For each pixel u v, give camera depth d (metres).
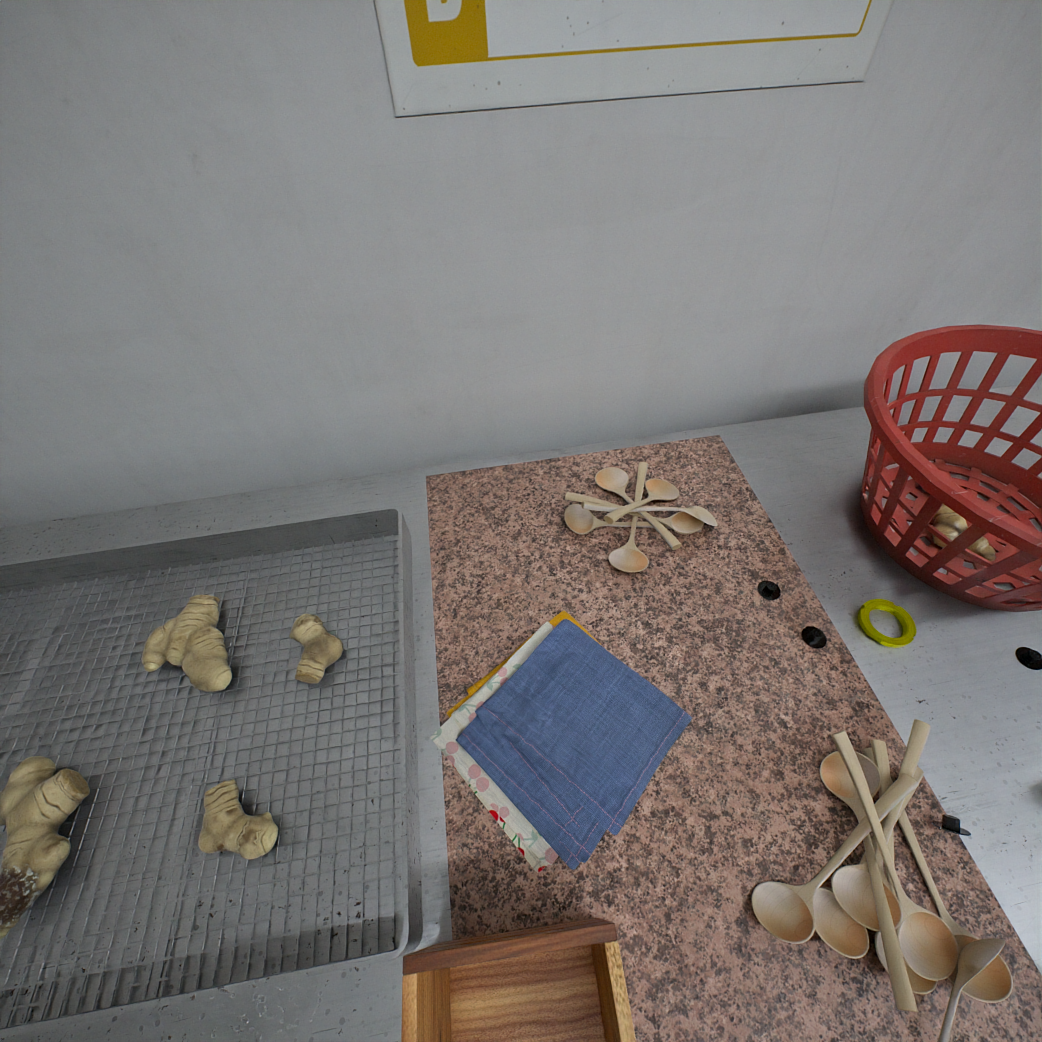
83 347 0.510
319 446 0.663
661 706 0.454
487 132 0.427
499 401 0.655
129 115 0.380
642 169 0.470
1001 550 0.564
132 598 0.563
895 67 0.438
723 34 0.401
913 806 0.413
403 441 0.681
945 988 0.344
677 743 0.450
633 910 0.377
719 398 0.717
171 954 0.369
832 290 0.607
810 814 0.413
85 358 0.520
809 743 0.447
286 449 0.658
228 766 0.450
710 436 0.698
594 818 0.411
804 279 0.589
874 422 0.486
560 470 0.666
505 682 0.474
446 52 0.382
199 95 0.378
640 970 0.356
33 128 0.376
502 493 0.644
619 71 0.409
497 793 0.427
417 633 0.526
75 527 0.631
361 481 0.666
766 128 0.459
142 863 0.405
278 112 0.394
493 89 0.405
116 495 0.670
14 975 0.363
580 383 0.654
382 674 0.500
